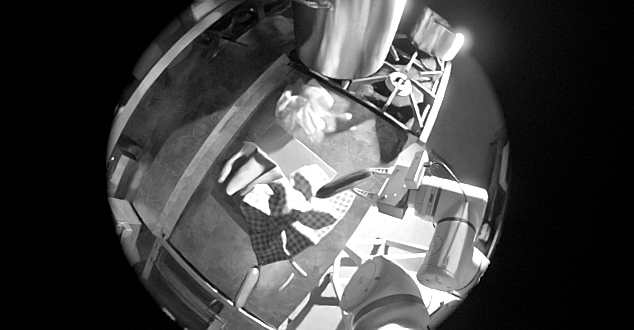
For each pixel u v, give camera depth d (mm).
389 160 661
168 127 691
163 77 759
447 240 287
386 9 356
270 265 591
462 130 1643
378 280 346
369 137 679
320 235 609
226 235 612
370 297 320
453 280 236
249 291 520
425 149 1601
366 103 698
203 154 609
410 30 673
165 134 685
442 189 357
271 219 568
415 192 407
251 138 682
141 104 730
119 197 624
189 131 610
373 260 425
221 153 665
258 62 666
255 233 578
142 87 374
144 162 660
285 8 841
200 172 605
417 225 1459
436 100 706
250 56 675
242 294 502
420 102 744
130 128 702
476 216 291
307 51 590
